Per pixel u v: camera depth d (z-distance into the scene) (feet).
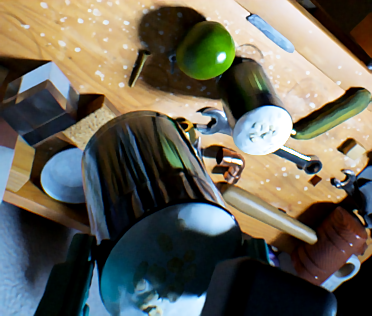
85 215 2.412
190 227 0.769
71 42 1.942
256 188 2.541
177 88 2.159
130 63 2.048
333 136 2.522
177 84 2.150
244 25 2.109
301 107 2.384
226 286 0.333
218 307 0.328
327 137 2.513
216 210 0.812
